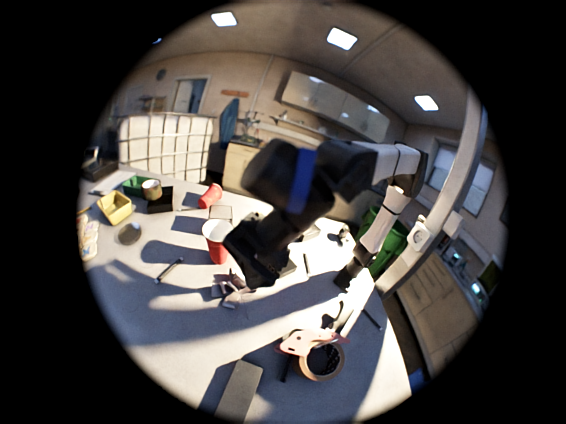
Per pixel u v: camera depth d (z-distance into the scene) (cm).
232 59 150.2
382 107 208.2
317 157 19.1
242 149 194.8
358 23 42.8
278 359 19.0
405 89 116.4
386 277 42.8
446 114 93.5
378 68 106.7
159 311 16.4
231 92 188.6
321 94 179.9
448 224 24.2
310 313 31.4
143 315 13.1
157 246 28.7
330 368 16.8
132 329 8.7
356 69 135.2
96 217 17.1
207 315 22.1
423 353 55.0
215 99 192.3
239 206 62.7
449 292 65.9
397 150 19.0
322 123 233.2
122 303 10.9
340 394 12.2
